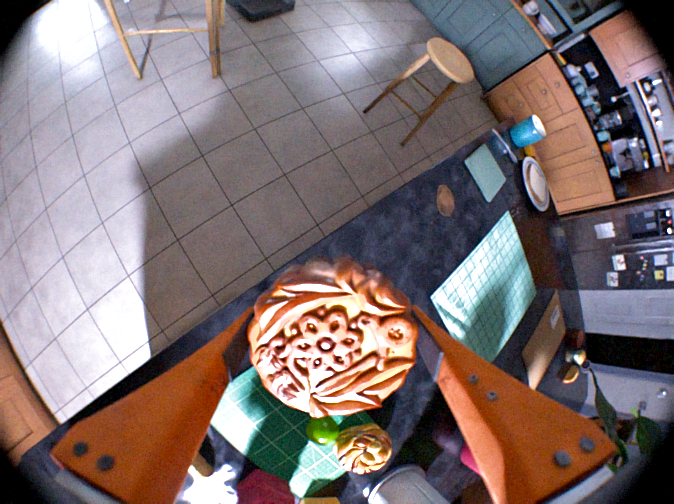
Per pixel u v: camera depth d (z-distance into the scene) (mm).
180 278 1116
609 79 1073
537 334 599
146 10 1060
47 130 841
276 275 383
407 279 457
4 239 710
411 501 320
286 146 1342
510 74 1682
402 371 103
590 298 2278
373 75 1591
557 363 660
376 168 1512
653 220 1024
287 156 1340
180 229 1133
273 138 1322
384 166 1533
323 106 1437
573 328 717
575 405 758
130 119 1056
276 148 1323
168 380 63
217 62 1127
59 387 784
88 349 899
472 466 431
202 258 1160
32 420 537
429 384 458
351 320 101
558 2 893
